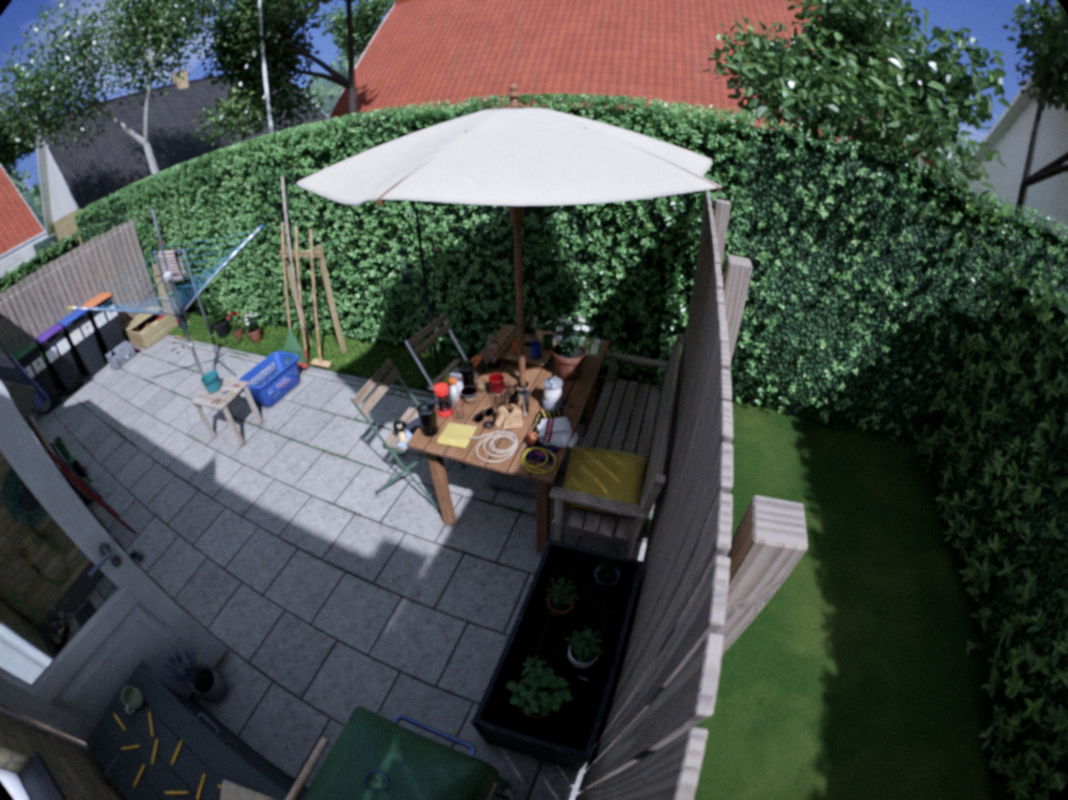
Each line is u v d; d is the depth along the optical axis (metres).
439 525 2.629
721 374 0.804
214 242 4.459
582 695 1.428
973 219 1.916
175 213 4.271
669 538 1.147
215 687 1.530
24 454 0.806
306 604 2.129
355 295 4.062
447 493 2.472
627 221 2.912
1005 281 1.761
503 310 3.728
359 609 2.138
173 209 4.323
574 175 1.259
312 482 2.886
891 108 1.702
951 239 2.068
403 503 2.764
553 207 3.030
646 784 0.393
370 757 0.829
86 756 0.809
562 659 1.551
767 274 2.802
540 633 1.646
